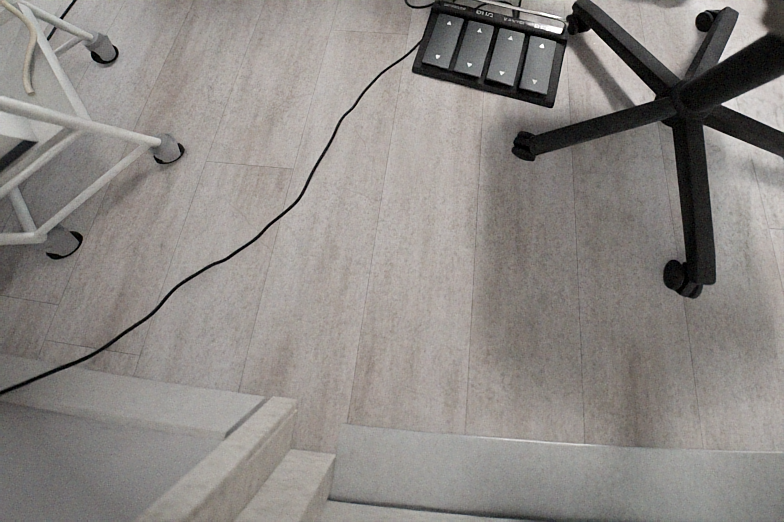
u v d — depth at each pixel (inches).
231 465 14.41
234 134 27.12
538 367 21.11
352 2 32.43
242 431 16.75
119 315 21.90
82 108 19.76
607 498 18.44
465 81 28.60
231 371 20.81
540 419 20.03
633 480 18.76
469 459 19.16
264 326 21.85
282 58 29.95
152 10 31.99
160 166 26.01
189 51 30.19
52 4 31.52
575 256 23.73
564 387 20.69
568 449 19.36
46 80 20.71
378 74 29.12
